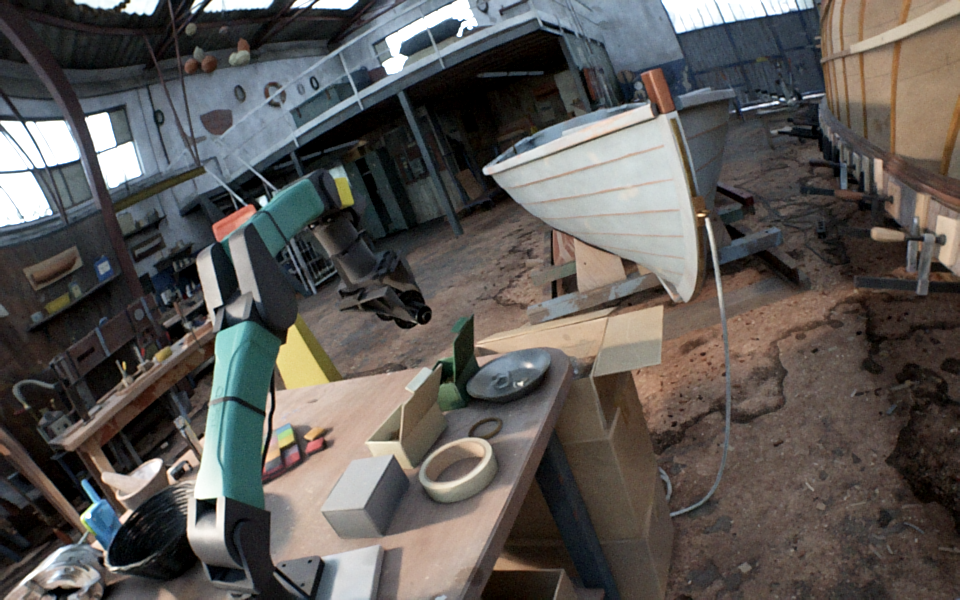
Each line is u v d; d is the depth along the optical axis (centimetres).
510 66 831.2
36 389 307.1
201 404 432.1
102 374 377.6
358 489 56.9
